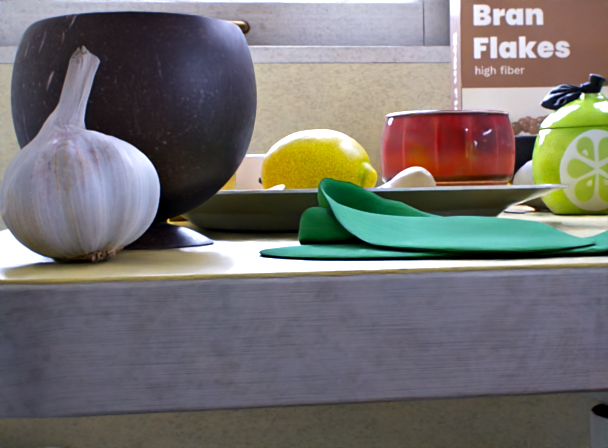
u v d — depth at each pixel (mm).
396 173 976
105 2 1489
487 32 1288
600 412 603
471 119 952
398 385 319
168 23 430
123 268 339
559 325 326
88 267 346
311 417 1501
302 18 1530
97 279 308
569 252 354
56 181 346
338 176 854
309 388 316
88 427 1457
